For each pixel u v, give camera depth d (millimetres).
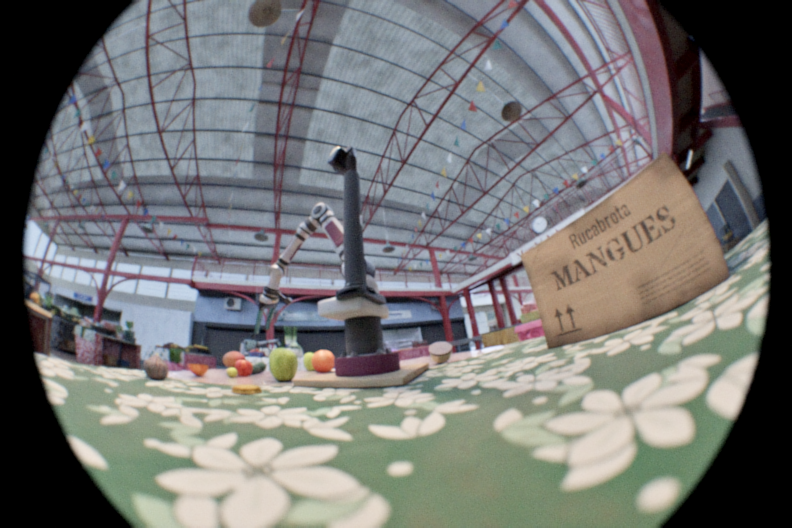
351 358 435
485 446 83
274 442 103
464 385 257
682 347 51
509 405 134
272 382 470
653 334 113
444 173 4756
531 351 399
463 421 129
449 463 74
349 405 226
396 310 11926
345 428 144
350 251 486
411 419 155
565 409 89
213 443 75
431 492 53
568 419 75
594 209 264
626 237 210
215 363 4183
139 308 5050
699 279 86
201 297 7375
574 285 303
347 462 85
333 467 78
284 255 712
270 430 125
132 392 90
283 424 145
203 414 123
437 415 155
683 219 110
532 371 221
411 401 222
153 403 95
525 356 355
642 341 118
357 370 423
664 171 128
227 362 745
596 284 262
